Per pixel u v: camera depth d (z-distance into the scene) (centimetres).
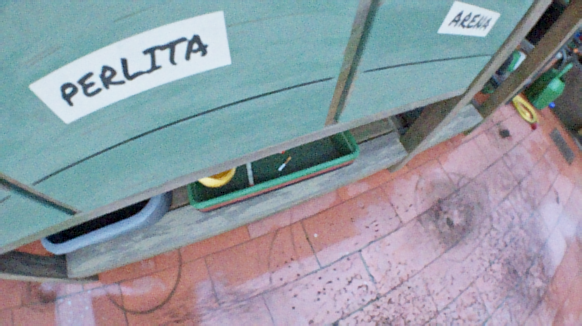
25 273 25.9
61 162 12.6
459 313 46.7
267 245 56.6
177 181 22.8
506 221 59.5
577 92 75.0
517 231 57.5
